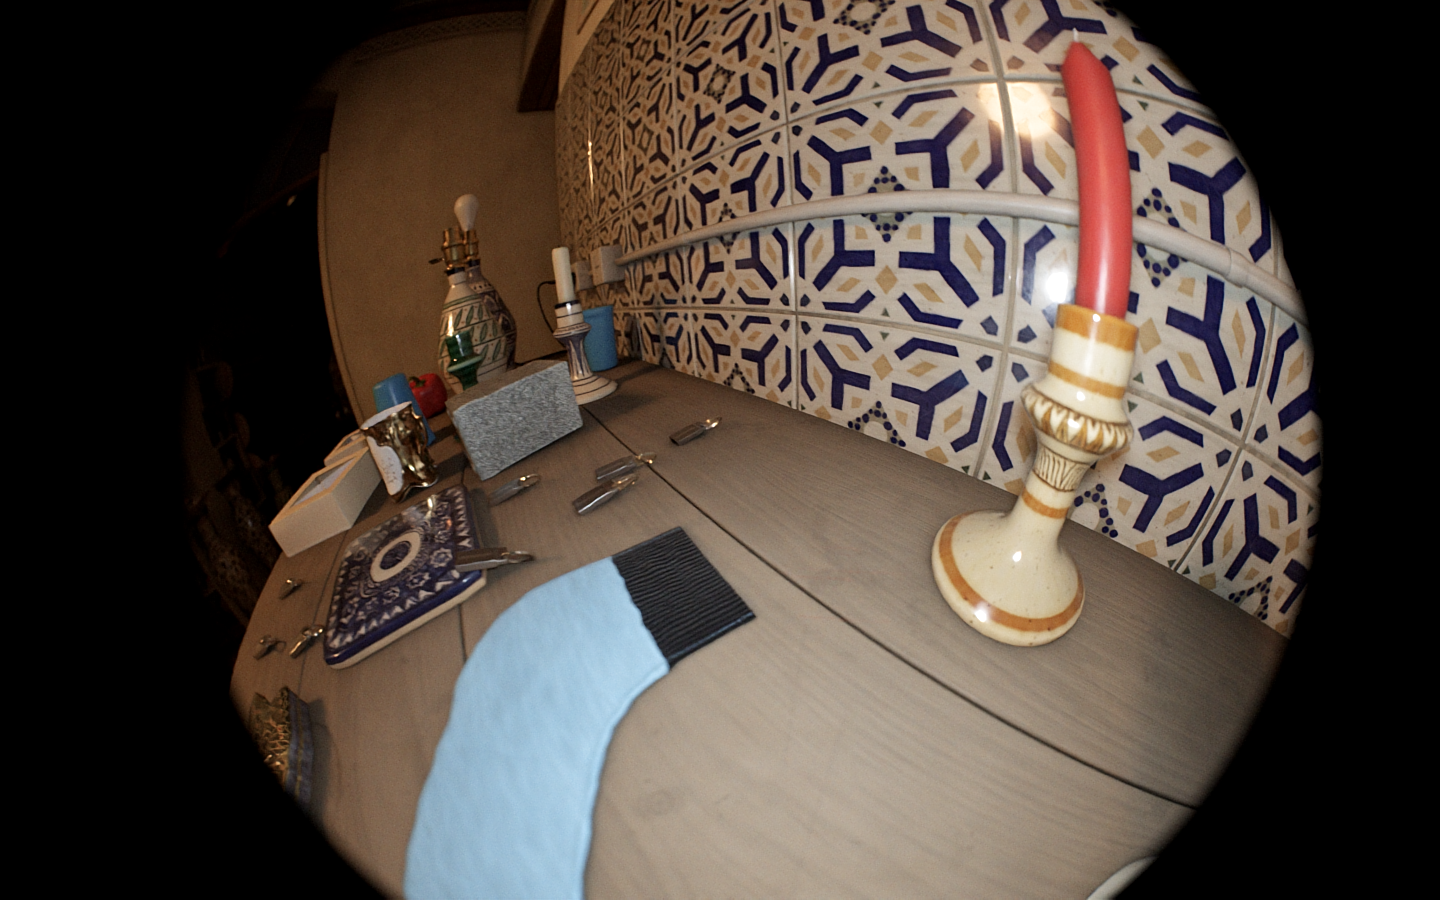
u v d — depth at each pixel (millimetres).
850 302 228
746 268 292
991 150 106
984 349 167
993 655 92
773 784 67
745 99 198
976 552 121
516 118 950
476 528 164
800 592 134
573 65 394
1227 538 51
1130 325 53
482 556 132
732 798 64
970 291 159
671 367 477
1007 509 163
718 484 208
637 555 154
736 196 261
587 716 83
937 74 96
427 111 577
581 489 210
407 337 1088
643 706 91
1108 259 52
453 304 335
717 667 105
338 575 102
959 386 188
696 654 110
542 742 71
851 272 216
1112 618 83
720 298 337
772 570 146
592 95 371
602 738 77
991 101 87
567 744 73
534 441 257
